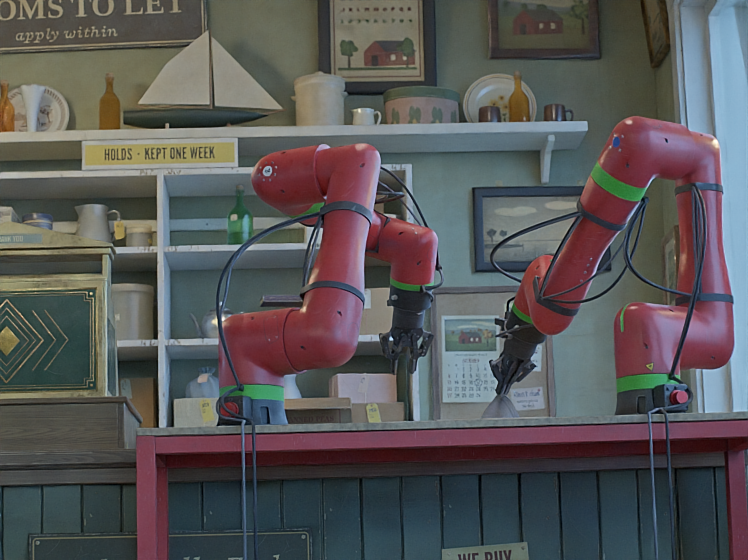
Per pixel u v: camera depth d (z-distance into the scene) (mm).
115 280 6826
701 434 3961
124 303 6547
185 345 6456
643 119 4209
